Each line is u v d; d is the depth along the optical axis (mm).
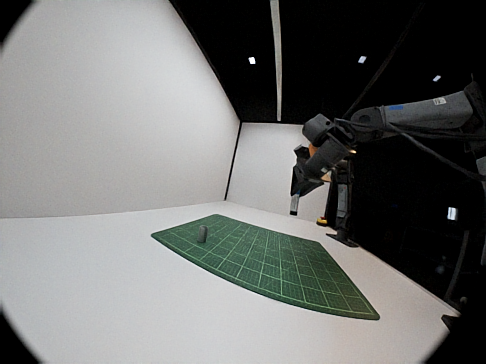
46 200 184
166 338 91
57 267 103
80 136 248
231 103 1090
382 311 122
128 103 354
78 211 264
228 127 1141
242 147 1375
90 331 61
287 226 745
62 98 180
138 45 307
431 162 3409
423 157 3423
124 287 139
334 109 5895
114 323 83
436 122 94
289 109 6892
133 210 448
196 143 761
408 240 2598
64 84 173
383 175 4633
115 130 339
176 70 493
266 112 7418
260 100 7669
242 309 158
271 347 98
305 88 6283
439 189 2664
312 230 731
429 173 3225
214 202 1111
